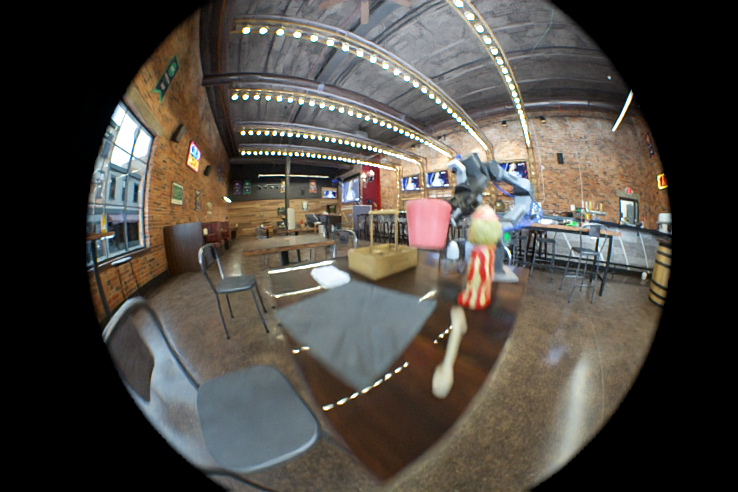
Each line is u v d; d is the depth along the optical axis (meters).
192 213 3.268
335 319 0.298
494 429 0.304
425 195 8.679
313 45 2.122
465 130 6.458
